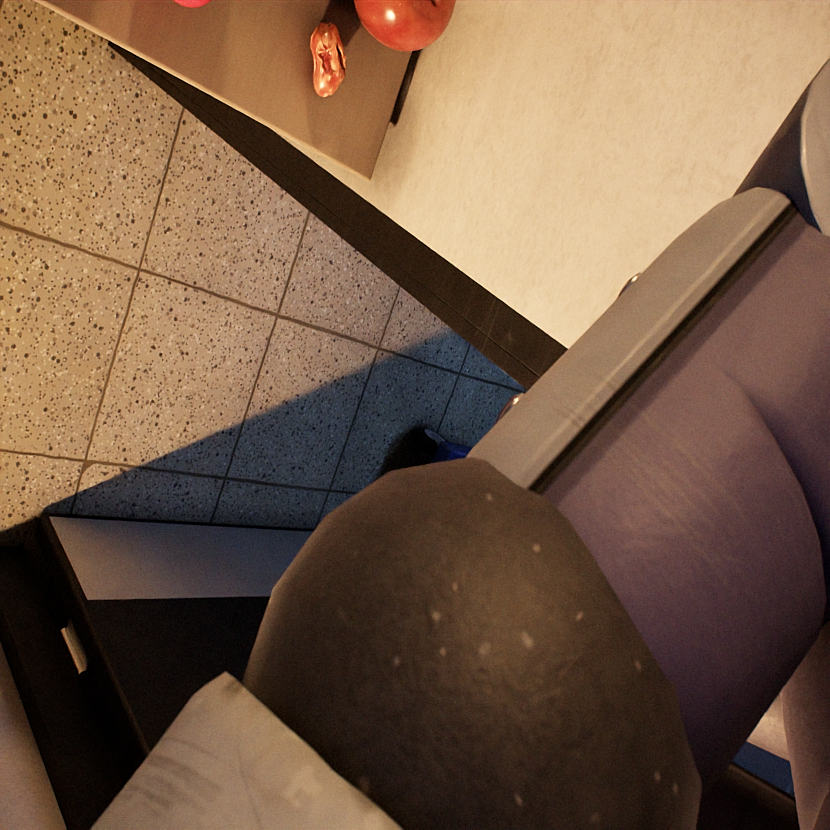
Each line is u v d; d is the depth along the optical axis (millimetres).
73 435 1403
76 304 1318
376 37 528
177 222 1378
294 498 1813
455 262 568
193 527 1618
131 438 1480
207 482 1633
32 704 1167
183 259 1411
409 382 1918
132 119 1264
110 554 1408
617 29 494
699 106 453
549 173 519
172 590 1412
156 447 1522
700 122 452
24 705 1185
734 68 441
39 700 1161
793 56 420
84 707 1193
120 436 1464
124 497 1519
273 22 516
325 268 1621
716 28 450
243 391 1605
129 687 1172
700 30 457
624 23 491
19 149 1175
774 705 89
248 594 1520
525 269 525
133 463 1503
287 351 1638
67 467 1419
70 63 1176
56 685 1201
